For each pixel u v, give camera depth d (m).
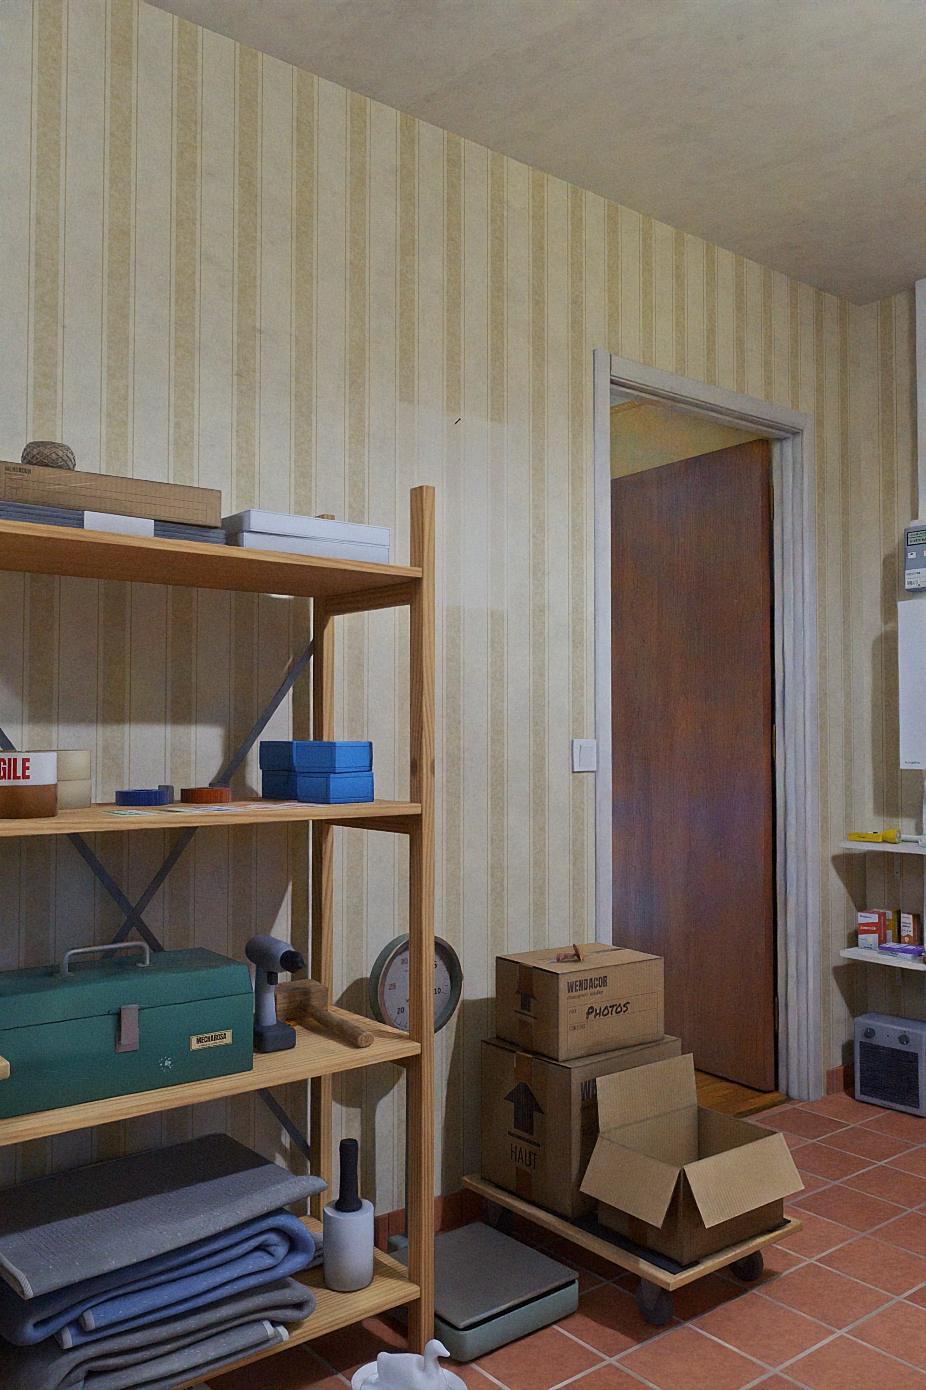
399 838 2.447
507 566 2.664
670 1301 2.065
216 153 2.216
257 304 2.264
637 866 3.894
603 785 2.829
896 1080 3.258
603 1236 2.152
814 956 3.372
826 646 3.476
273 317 2.286
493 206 2.667
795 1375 1.921
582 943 2.785
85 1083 1.642
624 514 3.987
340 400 2.382
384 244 2.465
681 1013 3.707
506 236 2.691
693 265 3.125
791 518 3.428
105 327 2.065
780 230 3.094
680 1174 2.037
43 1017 1.610
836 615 3.515
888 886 3.517
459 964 2.352
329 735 2.252
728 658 3.571
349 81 2.388
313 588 2.136
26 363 1.974
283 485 2.290
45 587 1.984
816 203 2.936
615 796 3.994
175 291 2.153
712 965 3.599
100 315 2.060
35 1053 1.601
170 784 2.120
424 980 1.966
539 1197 2.289
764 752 3.452
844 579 3.548
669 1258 2.059
